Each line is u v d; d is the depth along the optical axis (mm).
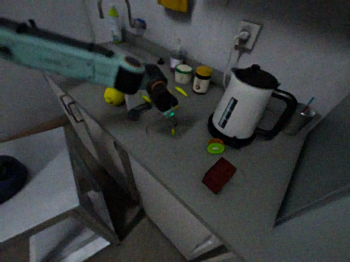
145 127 546
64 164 557
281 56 600
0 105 1235
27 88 1304
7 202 455
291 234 361
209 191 408
